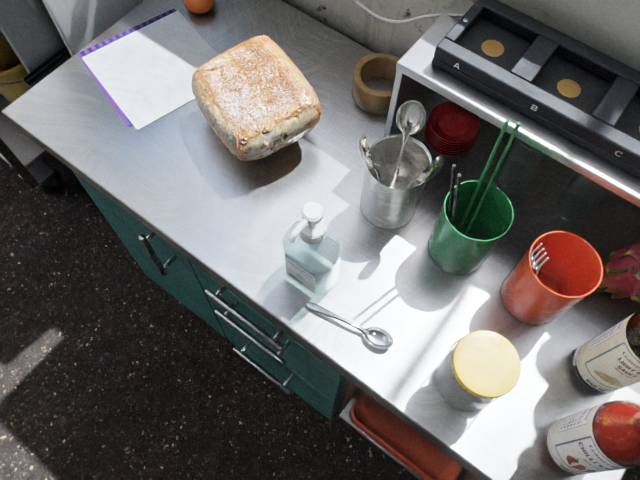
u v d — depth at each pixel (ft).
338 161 3.043
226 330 4.692
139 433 5.043
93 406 5.141
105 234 5.920
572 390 2.515
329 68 3.337
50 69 4.684
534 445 2.408
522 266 2.424
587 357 2.406
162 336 5.443
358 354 2.572
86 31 3.586
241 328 3.363
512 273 2.569
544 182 3.003
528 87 2.298
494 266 2.780
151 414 5.117
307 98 2.769
